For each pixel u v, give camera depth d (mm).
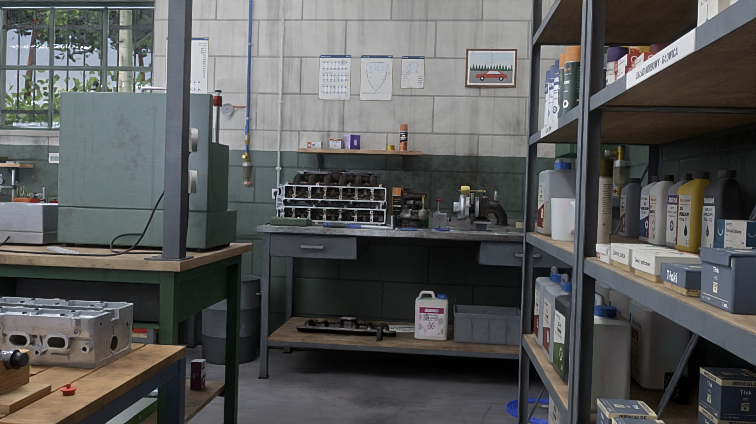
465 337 3717
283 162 4390
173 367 1663
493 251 3571
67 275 1840
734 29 751
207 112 2031
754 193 1768
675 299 910
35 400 1260
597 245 1450
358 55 4323
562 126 1814
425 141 4287
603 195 1647
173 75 1771
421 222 3924
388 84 4303
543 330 2224
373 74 4312
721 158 1983
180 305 1962
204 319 4030
